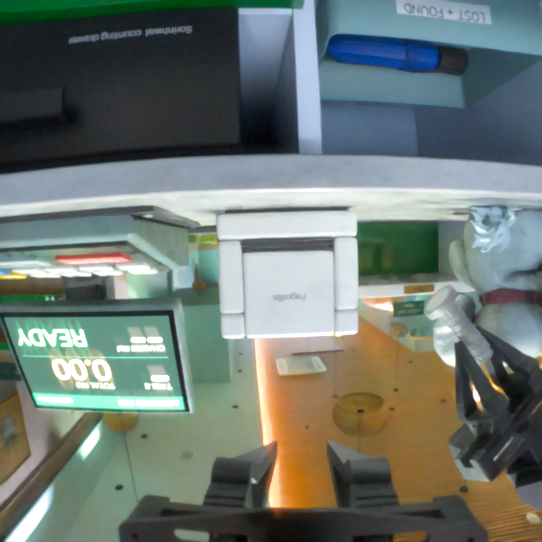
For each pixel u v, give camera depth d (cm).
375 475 15.9
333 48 48.3
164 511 14.1
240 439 458.2
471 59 51.8
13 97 21.8
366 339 945.0
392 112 82.9
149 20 24.2
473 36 35.8
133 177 22.6
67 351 49.7
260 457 19.7
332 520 12.1
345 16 35.1
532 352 36.9
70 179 22.3
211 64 24.9
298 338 986.9
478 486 329.0
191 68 24.8
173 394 53.9
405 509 13.6
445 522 11.9
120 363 51.1
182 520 12.5
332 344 917.4
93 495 324.4
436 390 593.2
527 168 24.9
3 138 23.9
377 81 55.8
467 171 24.5
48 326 47.9
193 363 656.9
